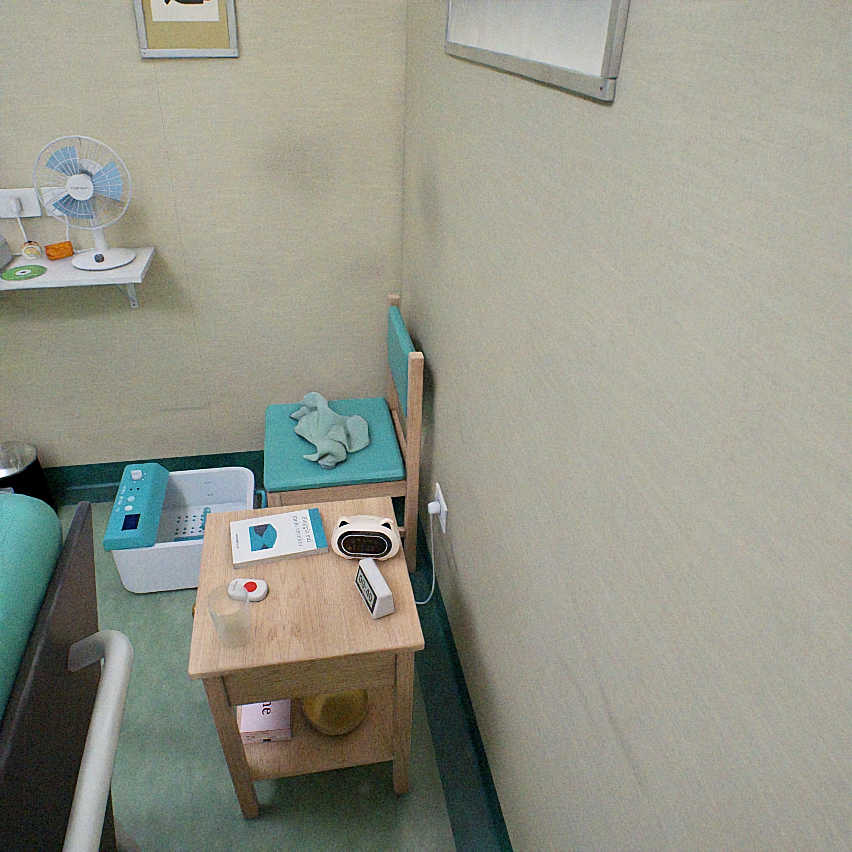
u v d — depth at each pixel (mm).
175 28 1635
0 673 421
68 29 1587
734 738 544
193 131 1789
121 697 501
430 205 1619
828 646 433
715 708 571
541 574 1013
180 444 2352
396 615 1200
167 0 1596
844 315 401
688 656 611
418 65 1630
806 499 447
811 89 408
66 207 1637
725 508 541
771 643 492
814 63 402
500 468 1193
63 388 2137
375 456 1896
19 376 2081
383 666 1202
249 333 2166
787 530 468
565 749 959
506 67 954
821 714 441
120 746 1546
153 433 2304
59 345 2052
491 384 1209
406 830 1418
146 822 1399
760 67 452
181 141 1796
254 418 2354
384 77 1811
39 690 463
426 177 1640
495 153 1076
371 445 1942
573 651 903
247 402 2312
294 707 1477
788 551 468
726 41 485
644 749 710
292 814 1435
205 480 2180
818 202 413
